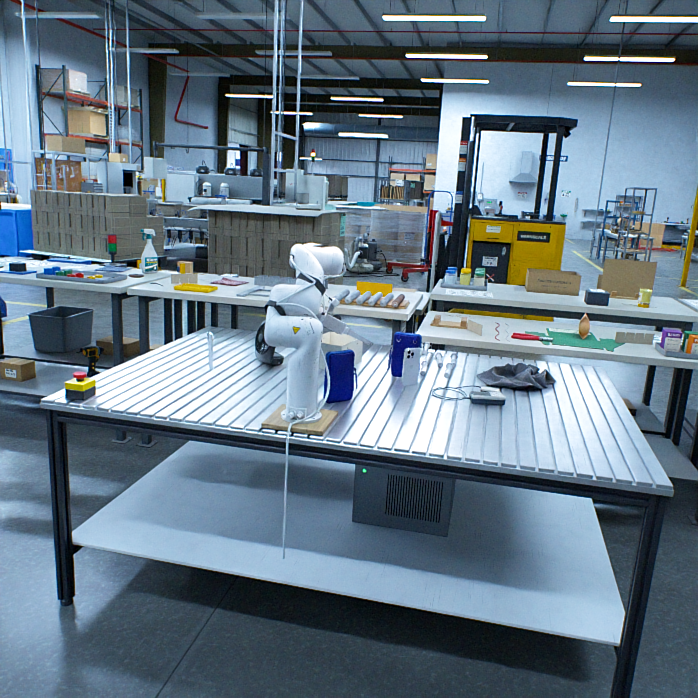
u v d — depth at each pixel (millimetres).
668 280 13345
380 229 12676
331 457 1908
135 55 27067
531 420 2174
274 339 1905
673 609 2442
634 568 1807
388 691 1964
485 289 4023
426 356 2805
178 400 2140
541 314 3757
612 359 2990
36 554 2566
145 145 28553
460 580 2146
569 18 21295
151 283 3605
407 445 1868
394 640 2189
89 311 4894
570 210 26110
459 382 2526
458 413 2167
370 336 6716
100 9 23513
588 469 1771
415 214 12487
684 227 24705
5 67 20113
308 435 1912
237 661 2053
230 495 2641
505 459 1808
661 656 2184
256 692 1932
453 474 1835
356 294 3397
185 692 1917
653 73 24414
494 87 25668
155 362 2567
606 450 1915
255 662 2053
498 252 7218
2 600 2280
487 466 1797
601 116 25108
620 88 24756
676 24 21294
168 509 2501
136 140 25563
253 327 6830
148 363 2547
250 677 1989
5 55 20035
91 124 22822
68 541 2231
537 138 25762
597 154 25440
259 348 2630
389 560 2240
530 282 4082
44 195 8698
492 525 2517
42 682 1924
